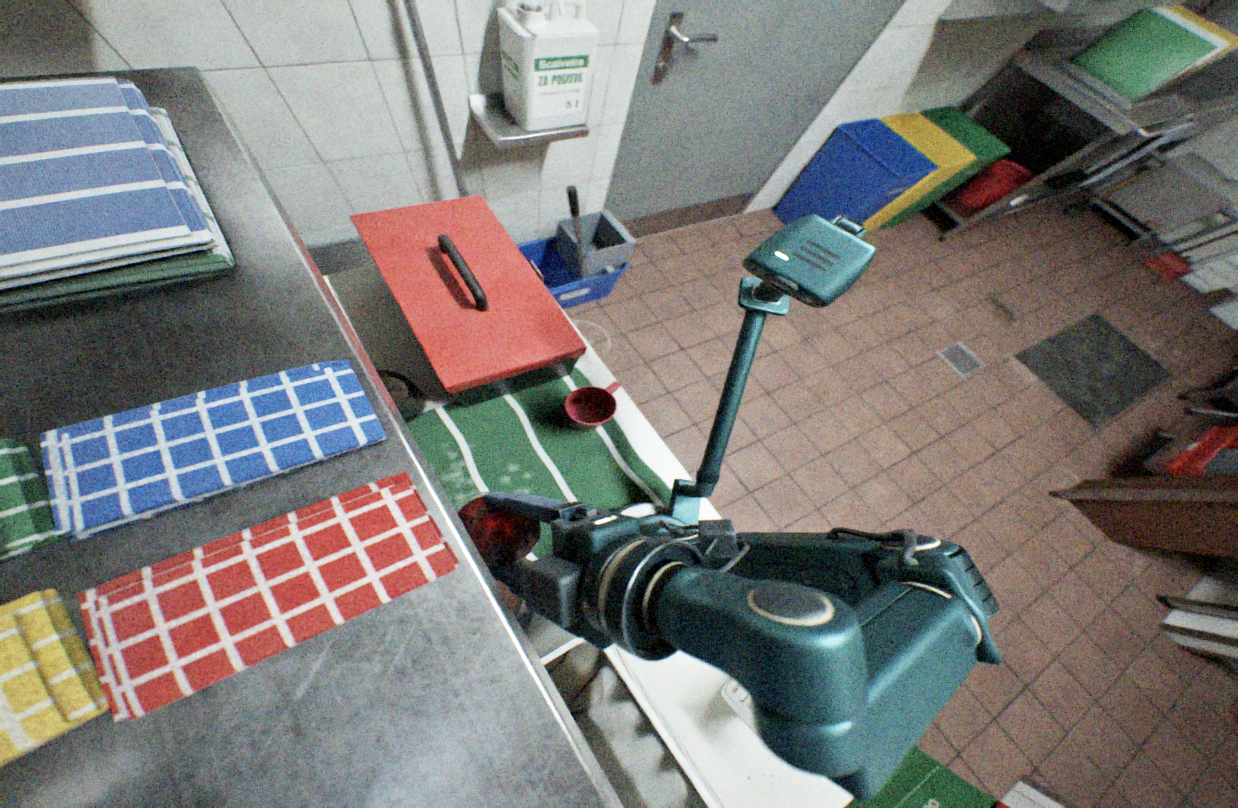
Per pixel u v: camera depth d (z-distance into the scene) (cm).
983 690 144.5
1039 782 135.0
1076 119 222.9
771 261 34.3
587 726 52.8
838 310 212.5
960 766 133.3
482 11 86.6
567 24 87.0
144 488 21.9
